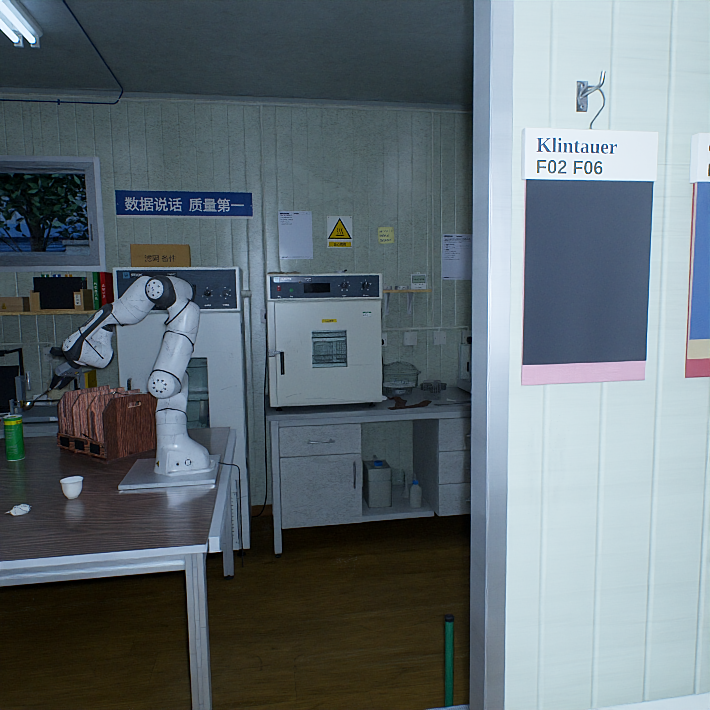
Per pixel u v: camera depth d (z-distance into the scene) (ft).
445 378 12.729
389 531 11.434
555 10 2.718
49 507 5.990
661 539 3.108
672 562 3.135
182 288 6.864
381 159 12.007
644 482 3.055
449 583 9.367
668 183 2.903
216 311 9.717
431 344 12.596
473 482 3.077
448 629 5.341
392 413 10.324
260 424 12.168
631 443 3.018
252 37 8.842
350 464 10.405
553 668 3.082
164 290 6.599
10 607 8.841
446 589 9.180
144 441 7.950
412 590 9.166
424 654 7.546
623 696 3.173
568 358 2.802
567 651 3.085
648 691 3.197
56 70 10.015
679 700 3.038
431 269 12.423
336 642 7.834
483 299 2.857
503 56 2.688
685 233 2.944
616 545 3.067
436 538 11.077
